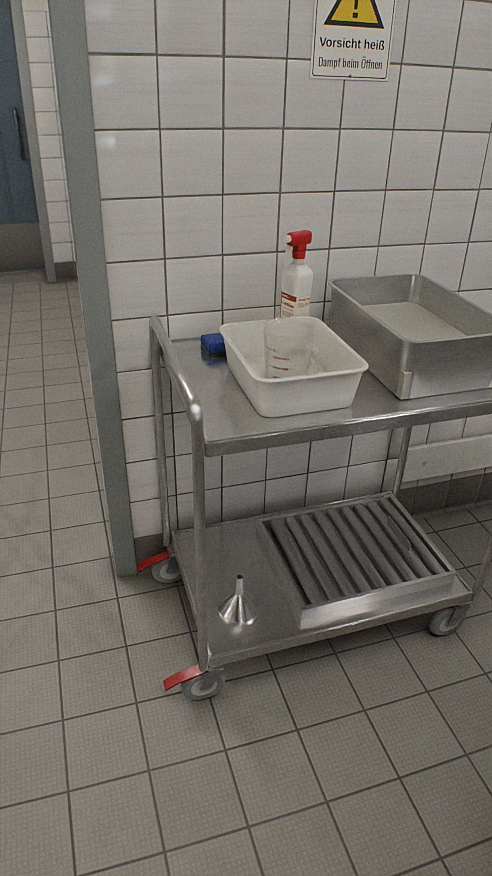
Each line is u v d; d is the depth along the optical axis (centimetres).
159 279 153.9
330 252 164.1
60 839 131.8
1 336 373.3
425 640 182.8
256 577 177.9
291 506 210.3
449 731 157.0
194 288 158.0
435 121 153.2
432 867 128.5
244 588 174.1
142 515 192.6
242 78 134.6
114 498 184.9
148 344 162.4
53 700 162.2
